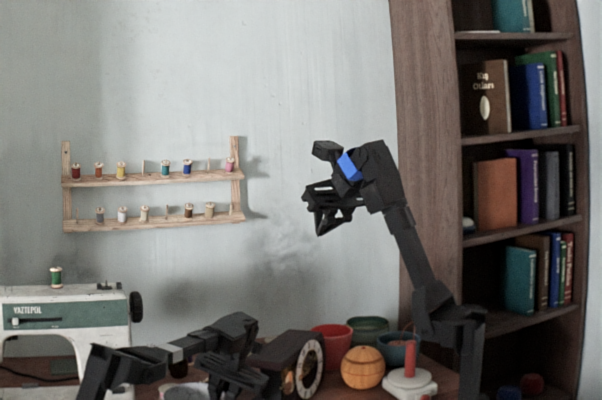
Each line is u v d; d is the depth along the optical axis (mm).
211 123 1668
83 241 1556
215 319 1587
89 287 1261
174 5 1696
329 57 1759
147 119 1637
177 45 1681
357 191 1011
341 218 1009
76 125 1598
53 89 1601
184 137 1648
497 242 1751
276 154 1688
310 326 1633
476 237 1458
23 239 1527
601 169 1503
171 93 1659
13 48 1597
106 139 1608
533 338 1664
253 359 1149
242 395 1216
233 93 1691
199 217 1588
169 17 1688
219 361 1094
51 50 1615
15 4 1614
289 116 1711
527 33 1568
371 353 1203
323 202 962
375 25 1803
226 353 977
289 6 1758
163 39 1677
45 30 1620
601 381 1365
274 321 1616
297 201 1680
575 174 1574
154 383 1304
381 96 1774
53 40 1620
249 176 1665
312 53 1750
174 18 1691
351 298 1668
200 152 1650
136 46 1660
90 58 1632
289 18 1752
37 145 1570
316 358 1249
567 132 1553
